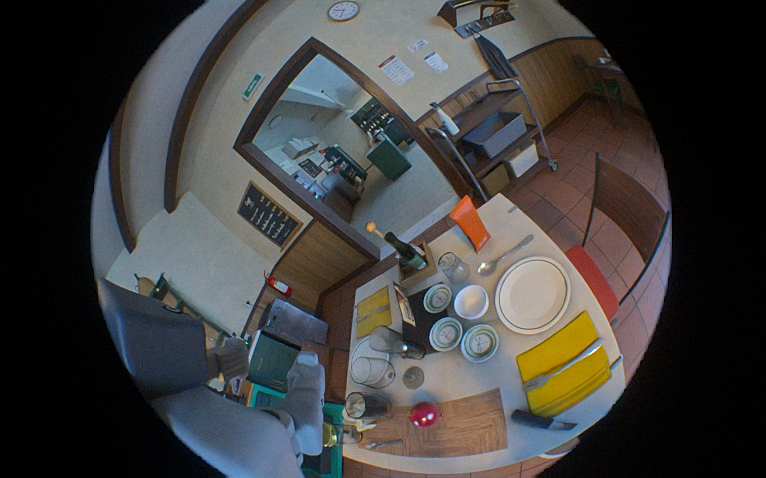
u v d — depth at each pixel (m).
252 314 1.740
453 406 0.252
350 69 1.112
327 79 3.164
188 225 1.497
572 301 0.211
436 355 0.391
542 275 0.306
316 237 2.176
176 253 1.196
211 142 1.340
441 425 0.225
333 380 1.444
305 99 2.822
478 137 1.351
